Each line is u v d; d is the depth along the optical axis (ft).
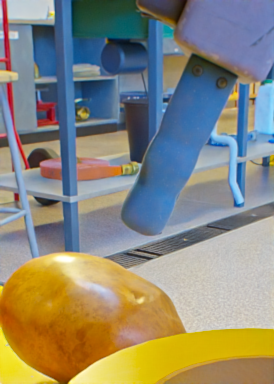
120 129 19.578
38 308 1.154
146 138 9.531
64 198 7.716
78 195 7.756
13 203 10.739
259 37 1.015
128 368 0.750
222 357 0.778
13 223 9.579
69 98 7.371
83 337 1.113
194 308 6.578
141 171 1.131
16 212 7.414
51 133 17.206
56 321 1.130
